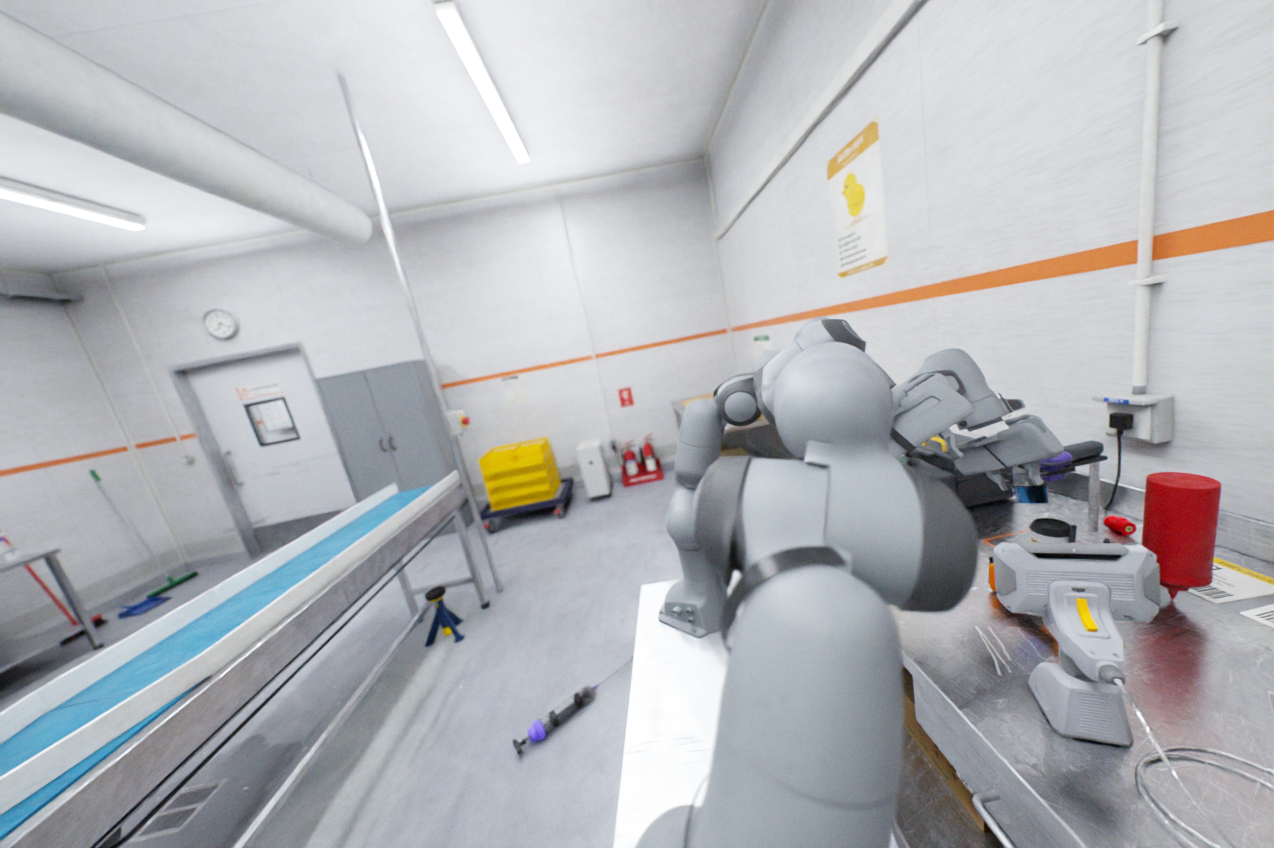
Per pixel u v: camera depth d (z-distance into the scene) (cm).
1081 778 50.1
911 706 113.8
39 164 241.7
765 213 288.4
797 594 24.0
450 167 334.8
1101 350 103.2
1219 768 48.5
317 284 402.4
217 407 427.4
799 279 258.1
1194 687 57.8
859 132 174.6
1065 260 106.9
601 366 438.9
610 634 215.8
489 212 402.3
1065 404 114.5
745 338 395.7
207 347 405.4
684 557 103.9
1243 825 43.5
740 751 23.6
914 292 162.4
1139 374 94.1
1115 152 92.4
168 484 427.0
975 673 66.2
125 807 84.1
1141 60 85.1
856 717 21.2
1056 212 106.7
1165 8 80.3
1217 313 81.9
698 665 95.7
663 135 350.7
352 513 223.4
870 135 168.4
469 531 403.2
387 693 204.8
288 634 126.7
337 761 171.2
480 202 400.0
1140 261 89.6
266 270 396.6
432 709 188.9
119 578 386.6
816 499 30.2
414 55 216.3
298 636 129.8
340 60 210.3
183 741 95.7
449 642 235.6
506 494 386.7
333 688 216.1
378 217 395.4
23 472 341.5
